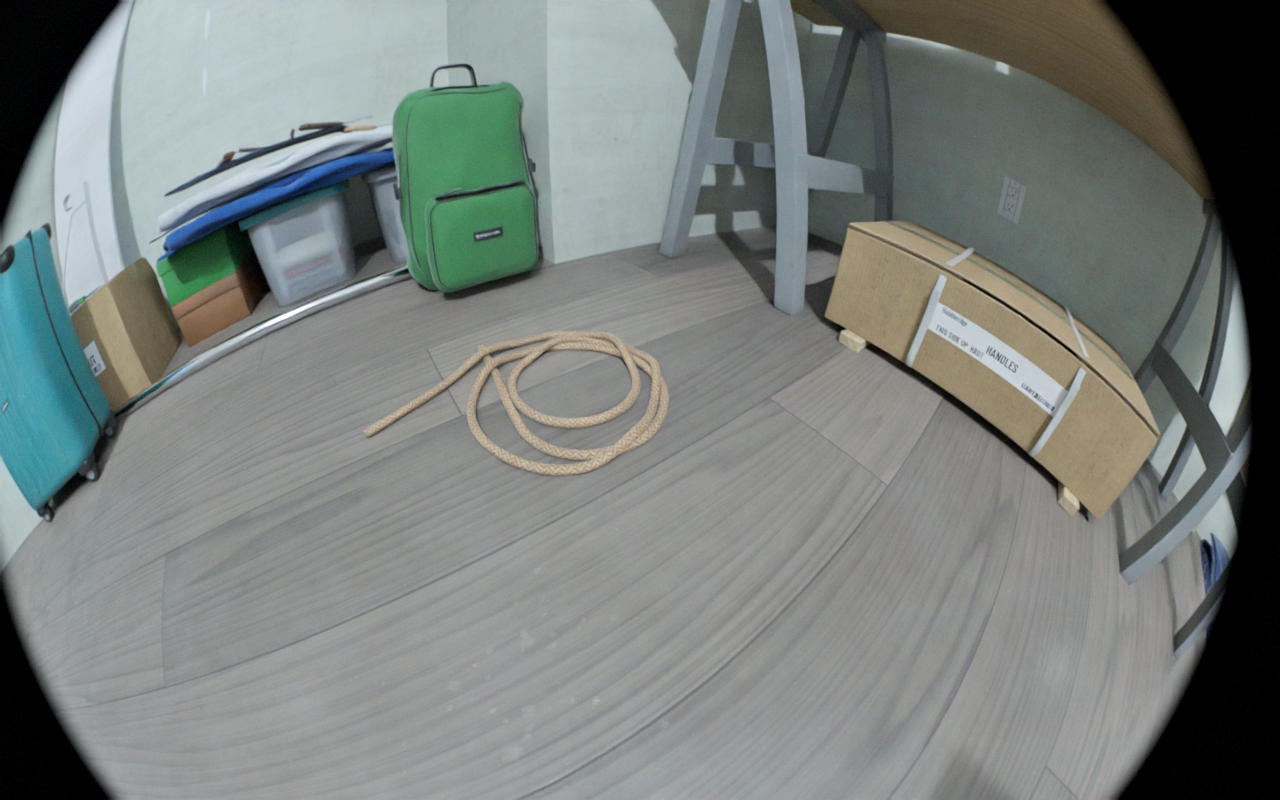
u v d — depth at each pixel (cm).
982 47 32.6
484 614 26.1
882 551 29.3
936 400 46.5
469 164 56.4
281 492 32.9
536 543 31.2
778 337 57.6
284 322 62.4
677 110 72.9
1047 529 27.0
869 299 51.7
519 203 60.1
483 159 57.5
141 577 19.1
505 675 22.6
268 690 17.3
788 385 48.2
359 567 27.9
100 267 27.2
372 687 20.3
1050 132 33.9
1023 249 57.0
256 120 61.5
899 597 25.6
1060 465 29.7
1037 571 23.4
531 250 67.2
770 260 86.6
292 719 16.3
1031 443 33.9
